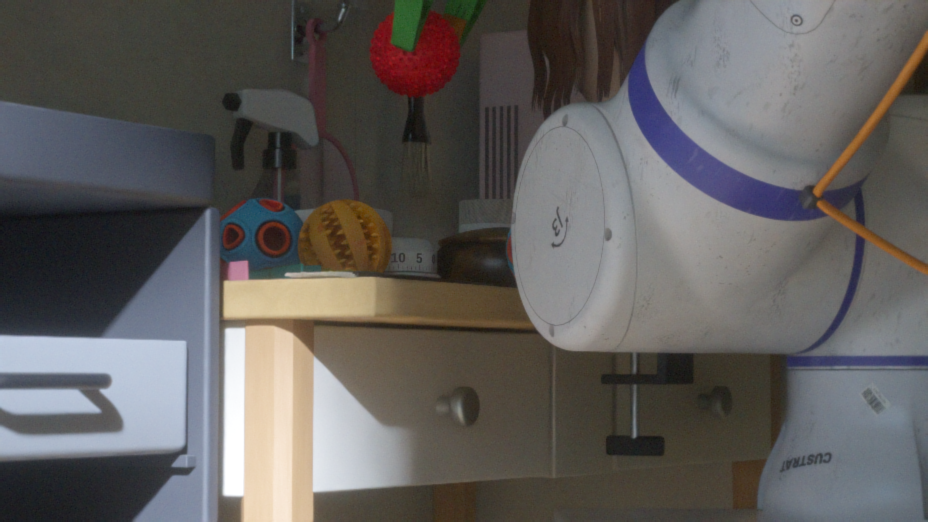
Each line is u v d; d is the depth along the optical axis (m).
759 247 1.290
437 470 1.535
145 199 1.308
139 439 1.306
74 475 1.404
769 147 1.241
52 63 1.798
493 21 2.428
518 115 2.305
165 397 1.328
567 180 1.345
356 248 1.577
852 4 1.168
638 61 1.299
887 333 1.385
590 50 1.687
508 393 1.625
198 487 1.351
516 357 1.637
